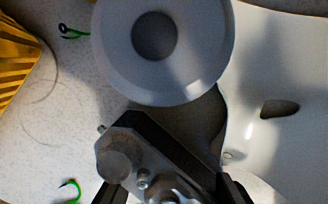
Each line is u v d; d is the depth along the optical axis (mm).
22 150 169
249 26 130
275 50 140
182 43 62
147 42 59
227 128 132
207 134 158
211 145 151
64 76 155
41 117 162
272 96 145
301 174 142
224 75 133
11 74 124
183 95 68
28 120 163
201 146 160
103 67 69
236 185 105
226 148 156
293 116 143
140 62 64
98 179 170
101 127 106
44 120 163
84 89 156
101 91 156
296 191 140
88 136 163
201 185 111
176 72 64
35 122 163
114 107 158
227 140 152
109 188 99
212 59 63
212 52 62
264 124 139
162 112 157
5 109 163
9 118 164
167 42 58
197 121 157
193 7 60
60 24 117
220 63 66
